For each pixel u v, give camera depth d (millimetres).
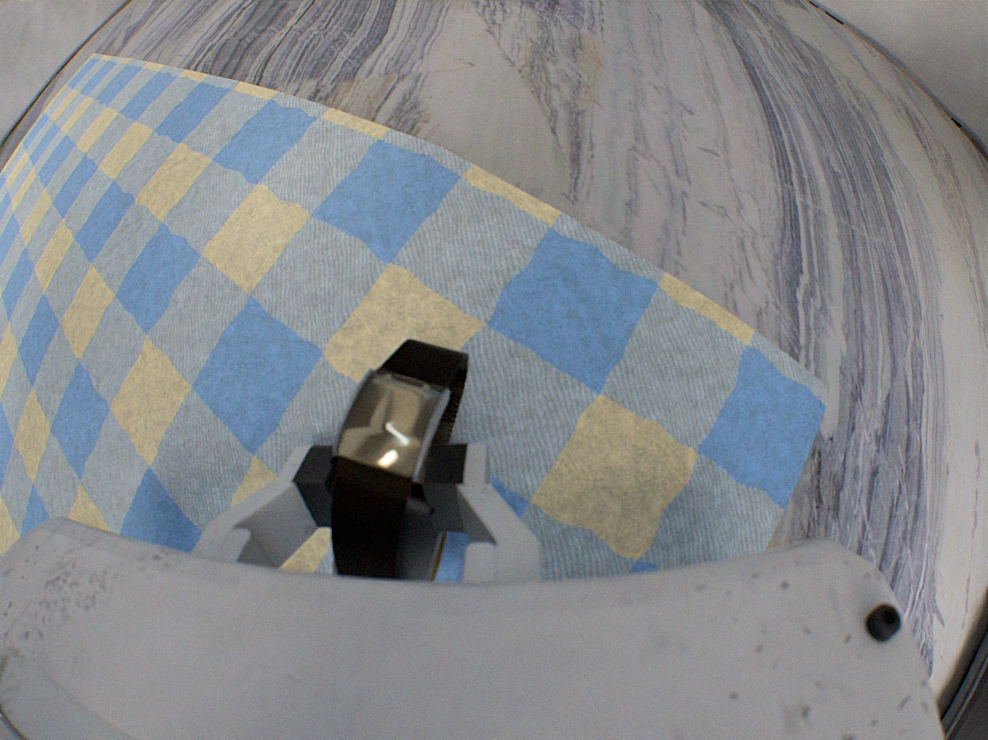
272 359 124
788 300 127
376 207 134
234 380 124
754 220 134
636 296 126
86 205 151
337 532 84
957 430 112
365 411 82
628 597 52
